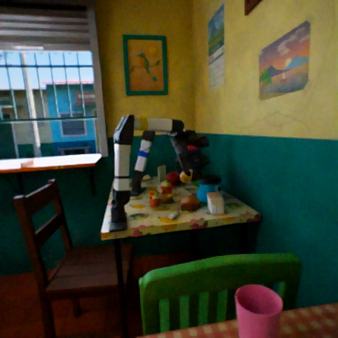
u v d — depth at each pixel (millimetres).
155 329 613
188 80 2021
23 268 2039
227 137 1436
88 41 1778
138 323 1455
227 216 1080
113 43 1872
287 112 877
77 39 1760
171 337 472
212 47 1552
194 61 1972
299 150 832
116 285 1120
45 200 1257
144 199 1401
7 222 1955
